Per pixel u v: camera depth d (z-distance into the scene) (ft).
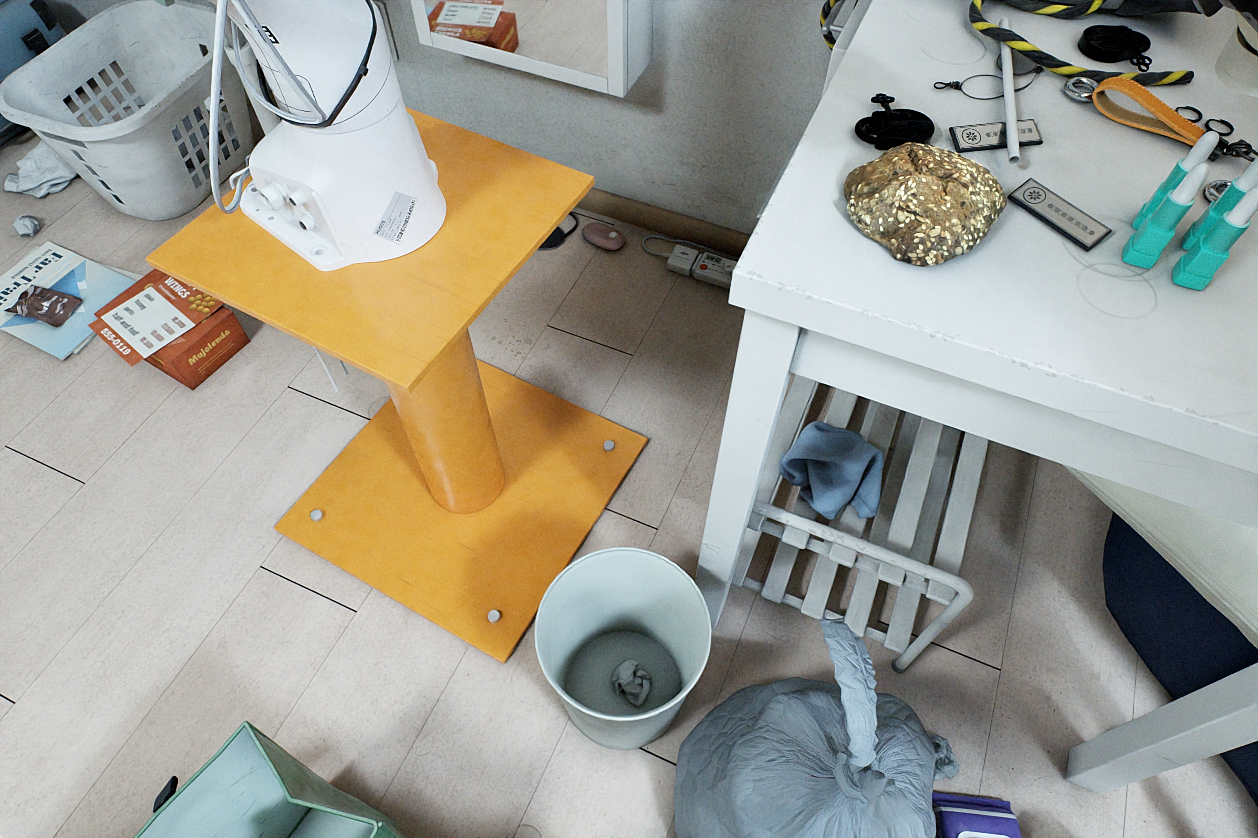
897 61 2.395
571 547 4.116
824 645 3.870
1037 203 2.000
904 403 2.123
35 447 4.495
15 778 3.514
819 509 3.328
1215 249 1.772
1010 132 2.101
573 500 4.272
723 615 3.954
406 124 2.464
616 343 4.950
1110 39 2.394
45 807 3.448
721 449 2.595
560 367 4.840
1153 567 3.520
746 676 3.783
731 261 5.176
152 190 5.288
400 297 2.554
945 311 1.821
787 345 2.075
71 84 5.336
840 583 4.053
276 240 2.700
